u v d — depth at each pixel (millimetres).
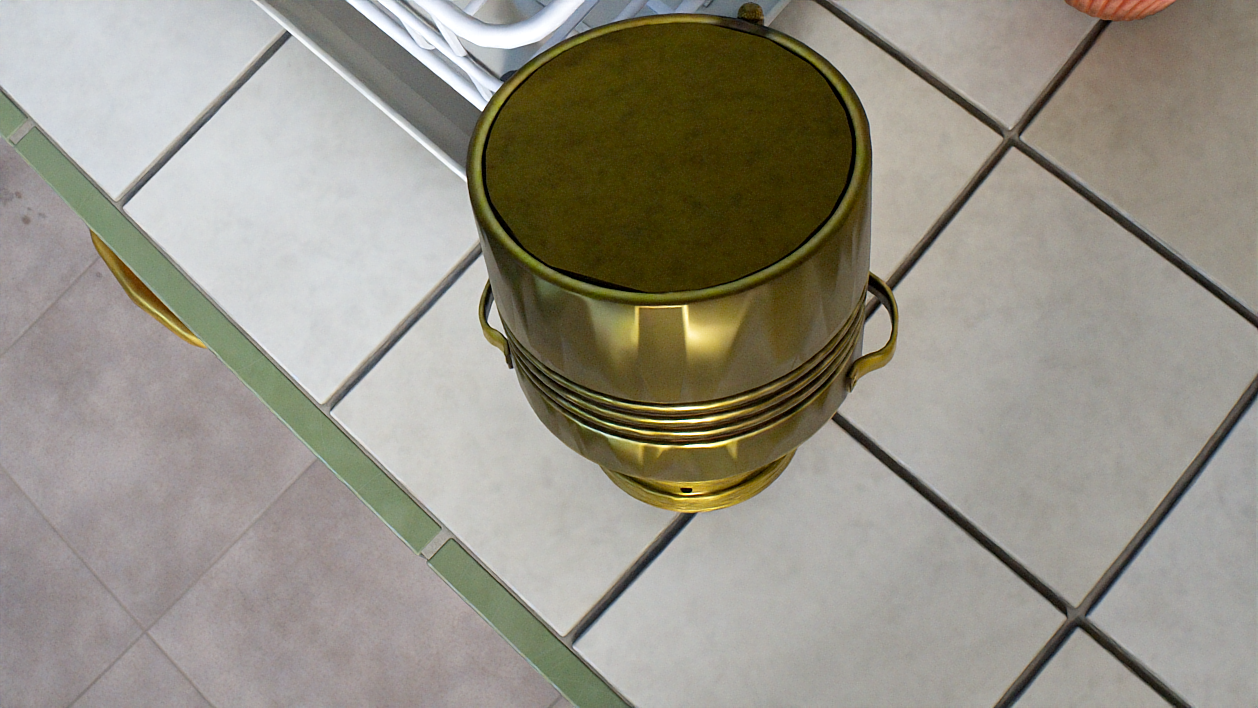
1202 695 403
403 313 523
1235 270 451
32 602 1421
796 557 455
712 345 361
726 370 368
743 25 413
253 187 558
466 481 494
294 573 1369
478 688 1283
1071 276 466
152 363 1491
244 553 1389
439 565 486
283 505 1398
